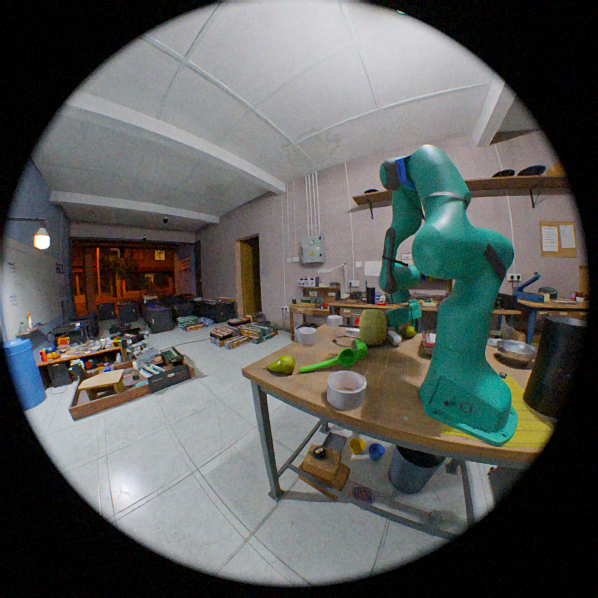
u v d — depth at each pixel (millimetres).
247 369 499
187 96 1050
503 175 1054
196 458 732
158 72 714
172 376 1477
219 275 4986
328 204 2741
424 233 245
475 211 1477
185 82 895
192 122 1403
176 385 1480
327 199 2741
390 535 315
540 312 750
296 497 554
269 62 857
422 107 1147
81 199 1930
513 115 740
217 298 5175
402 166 349
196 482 579
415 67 742
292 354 607
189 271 6546
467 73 607
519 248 1186
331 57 804
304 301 3009
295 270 3277
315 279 2833
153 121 1175
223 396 1405
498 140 1074
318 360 552
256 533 374
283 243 3382
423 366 427
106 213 2959
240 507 487
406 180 361
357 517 424
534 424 122
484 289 219
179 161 2056
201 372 1802
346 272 2682
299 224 3131
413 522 287
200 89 1013
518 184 996
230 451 826
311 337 699
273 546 325
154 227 4727
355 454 781
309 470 618
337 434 944
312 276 3066
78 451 475
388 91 1066
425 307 1467
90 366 1255
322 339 747
